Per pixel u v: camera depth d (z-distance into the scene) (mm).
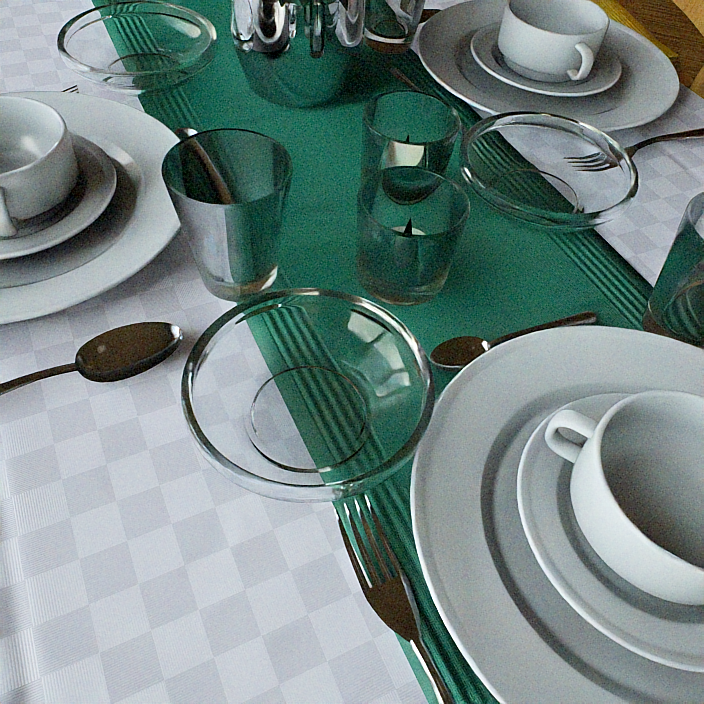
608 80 643
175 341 419
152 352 417
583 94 619
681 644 305
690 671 312
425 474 352
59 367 394
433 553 325
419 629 315
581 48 604
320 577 337
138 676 303
